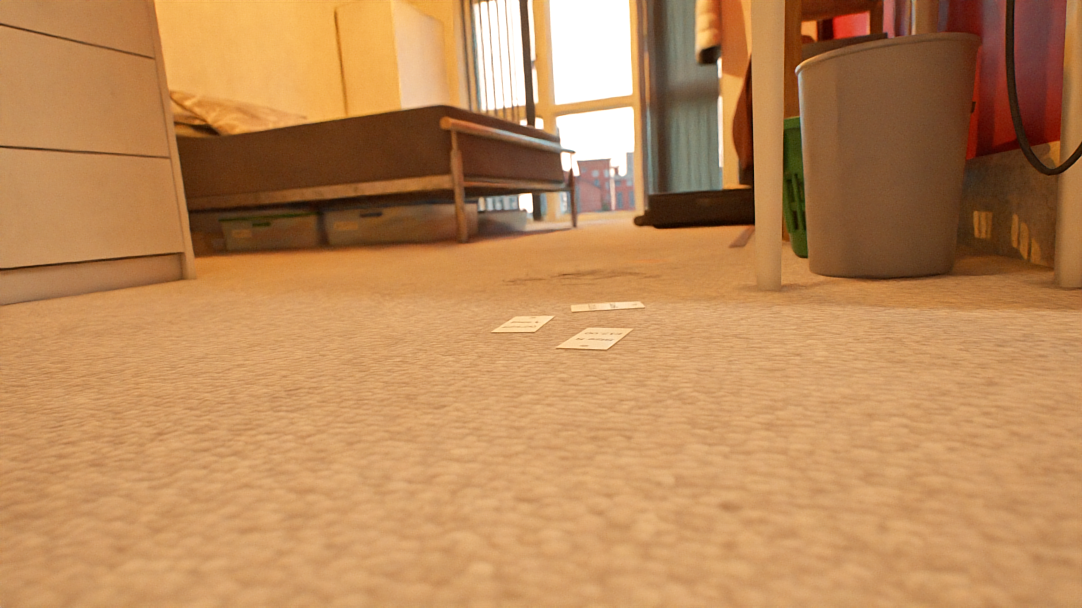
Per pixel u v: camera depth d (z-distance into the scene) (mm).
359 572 165
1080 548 156
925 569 151
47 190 1039
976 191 909
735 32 3468
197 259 2337
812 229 715
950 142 622
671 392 307
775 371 332
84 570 175
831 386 300
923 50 599
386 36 4462
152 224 1214
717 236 1657
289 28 4180
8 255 986
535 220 5194
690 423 262
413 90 4662
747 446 233
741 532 173
